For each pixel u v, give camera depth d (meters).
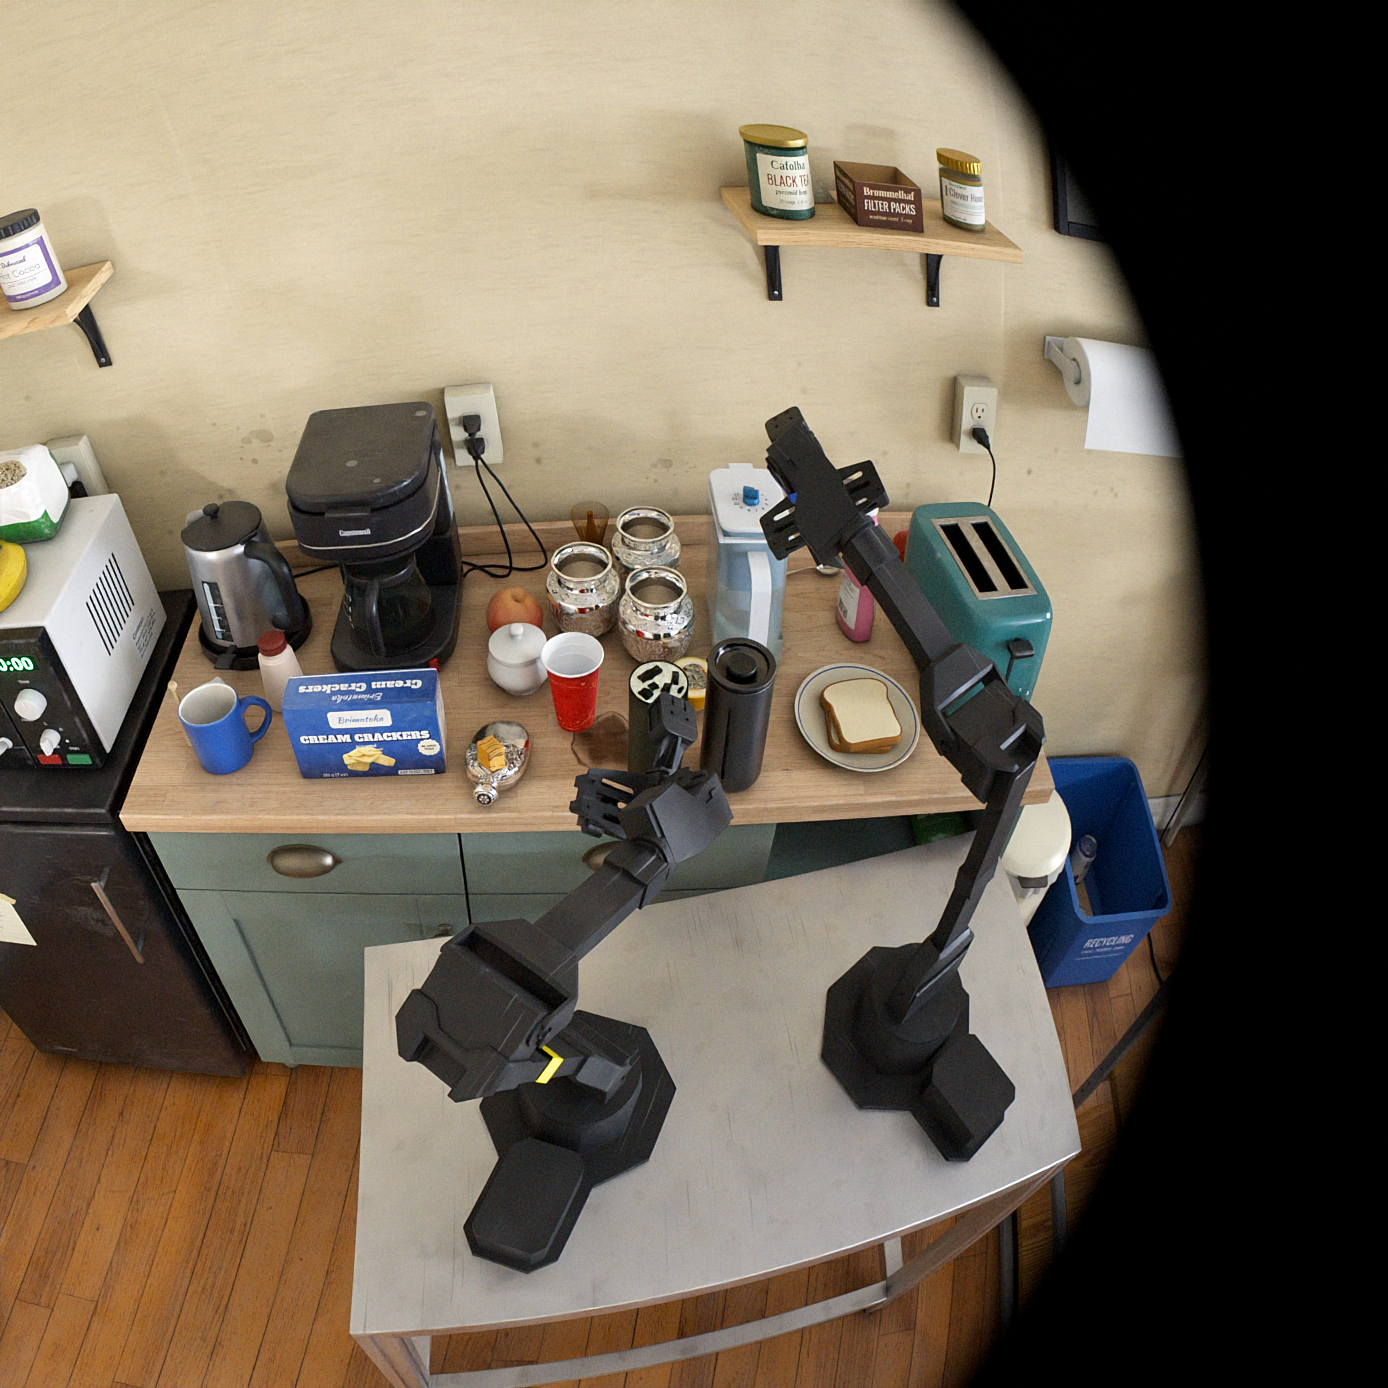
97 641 1.425
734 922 0.986
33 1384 1.542
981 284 0.870
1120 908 1.157
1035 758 0.522
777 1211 0.726
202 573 1.406
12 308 1.314
